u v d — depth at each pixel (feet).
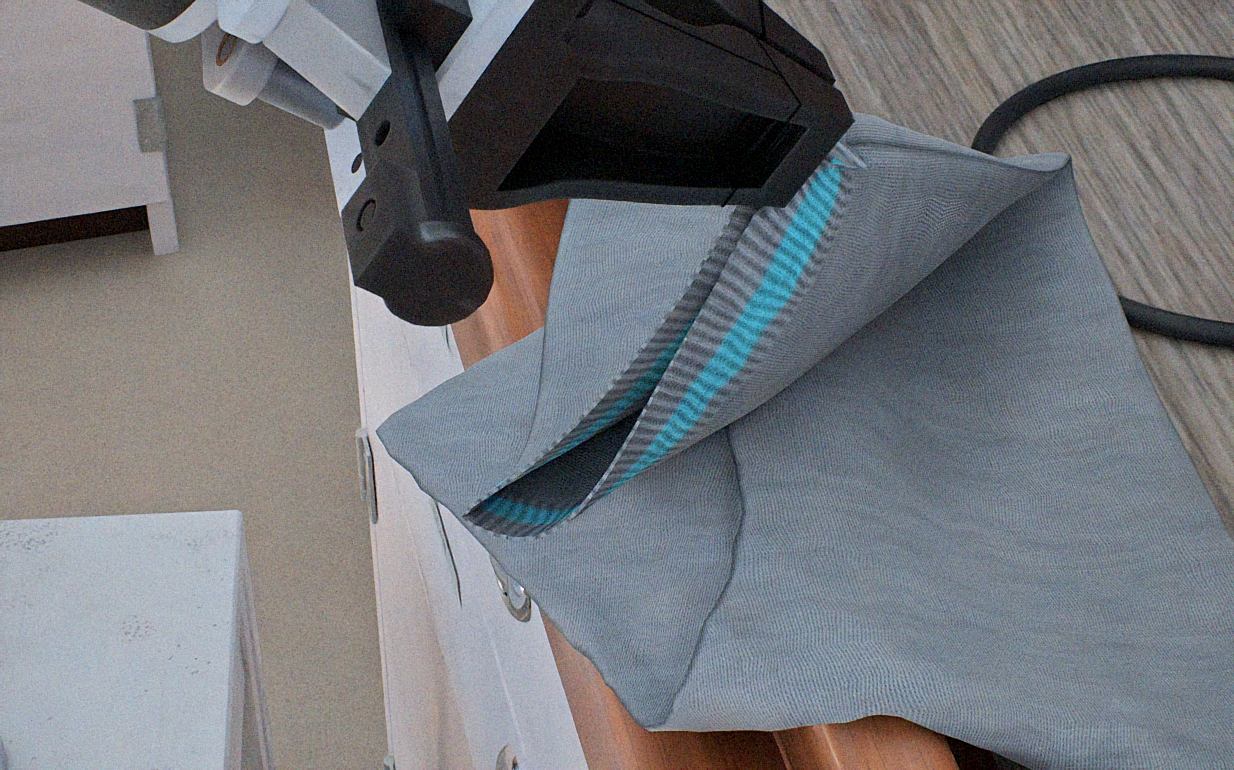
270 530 5.224
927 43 1.791
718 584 1.343
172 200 5.771
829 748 1.263
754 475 1.349
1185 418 1.511
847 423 1.399
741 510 1.332
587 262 1.498
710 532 1.362
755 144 1.227
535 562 1.438
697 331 1.266
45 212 5.620
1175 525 1.435
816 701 1.240
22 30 5.285
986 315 1.564
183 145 6.172
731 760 1.331
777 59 1.210
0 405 5.487
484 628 2.678
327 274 5.825
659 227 1.504
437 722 3.356
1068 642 1.336
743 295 1.267
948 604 1.312
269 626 5.031
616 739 1.377
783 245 1.261
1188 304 1.588
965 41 1.794
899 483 1.392
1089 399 1.511
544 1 1.015
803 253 1.268
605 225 1.516
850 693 1.235
